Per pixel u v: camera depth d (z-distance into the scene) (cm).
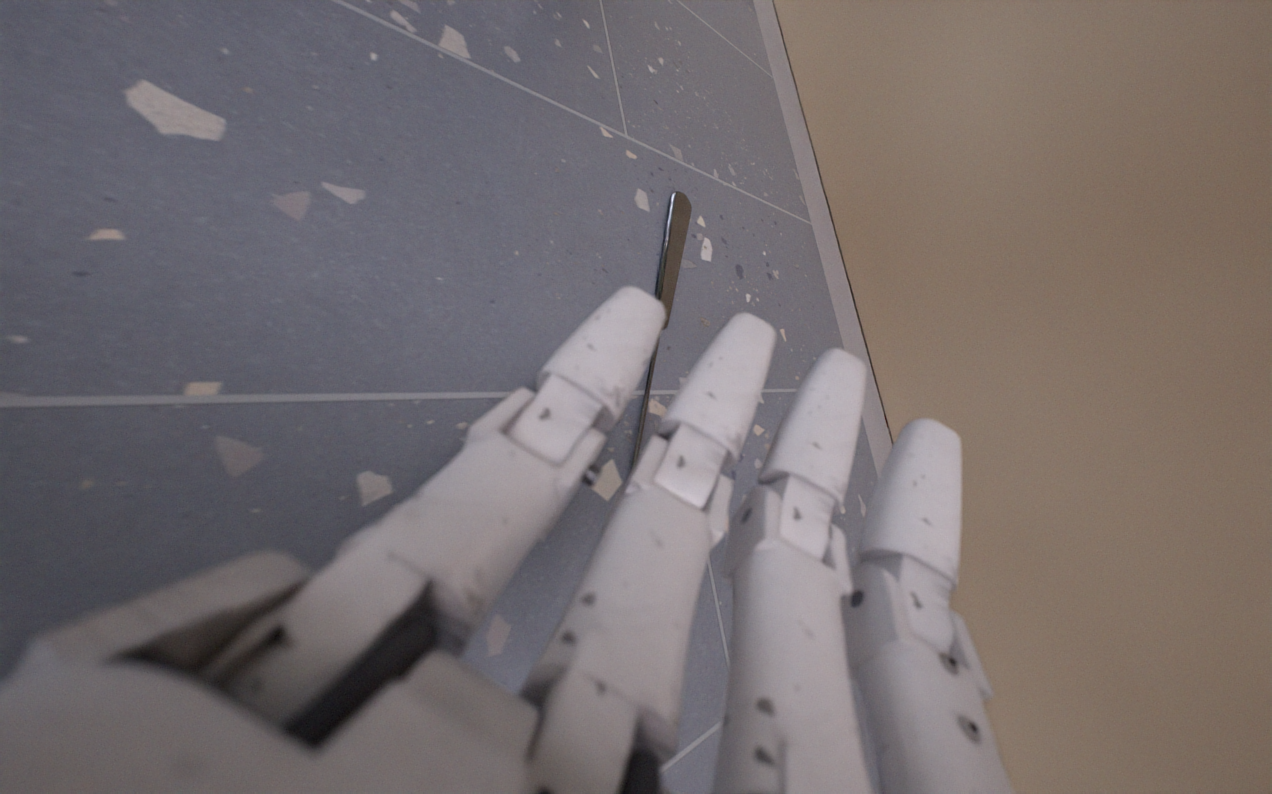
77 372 10.8
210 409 12.2
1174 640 28.5
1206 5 26.8
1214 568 27.2
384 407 14.9
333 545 13.2
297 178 14.9
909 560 6.8
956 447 8.0
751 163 36.4
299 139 15.2
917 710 5.0
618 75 27.7
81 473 10.5
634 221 25.3
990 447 35.5
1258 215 25.6
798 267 37.3
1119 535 30.2
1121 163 29.7
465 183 18.9
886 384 41.3
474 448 5.0
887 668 5.6
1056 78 32.0
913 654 5.6
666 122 29.9
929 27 37.9
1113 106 29.9
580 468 5.5
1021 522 34.1
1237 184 26.2
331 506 13.3
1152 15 28.5
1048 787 33.4
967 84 36.0
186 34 13.9
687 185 29.6
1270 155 25.3
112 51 12.7
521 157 21.2
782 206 38.1
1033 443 33.5
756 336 8.0
